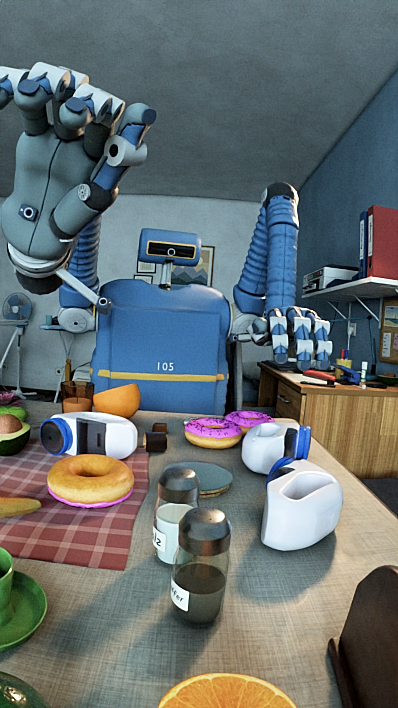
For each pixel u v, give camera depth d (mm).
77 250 928
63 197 360
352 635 169
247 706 124
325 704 142
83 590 241
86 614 215
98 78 1853
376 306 1909
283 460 416
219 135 2581
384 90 1646
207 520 216
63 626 199
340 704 141
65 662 167
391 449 1399
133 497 410
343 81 1703
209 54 1623
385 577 151
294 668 174
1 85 204
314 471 377
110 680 160
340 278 1916
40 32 1371
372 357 1750
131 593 245
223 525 215
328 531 320
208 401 1176
